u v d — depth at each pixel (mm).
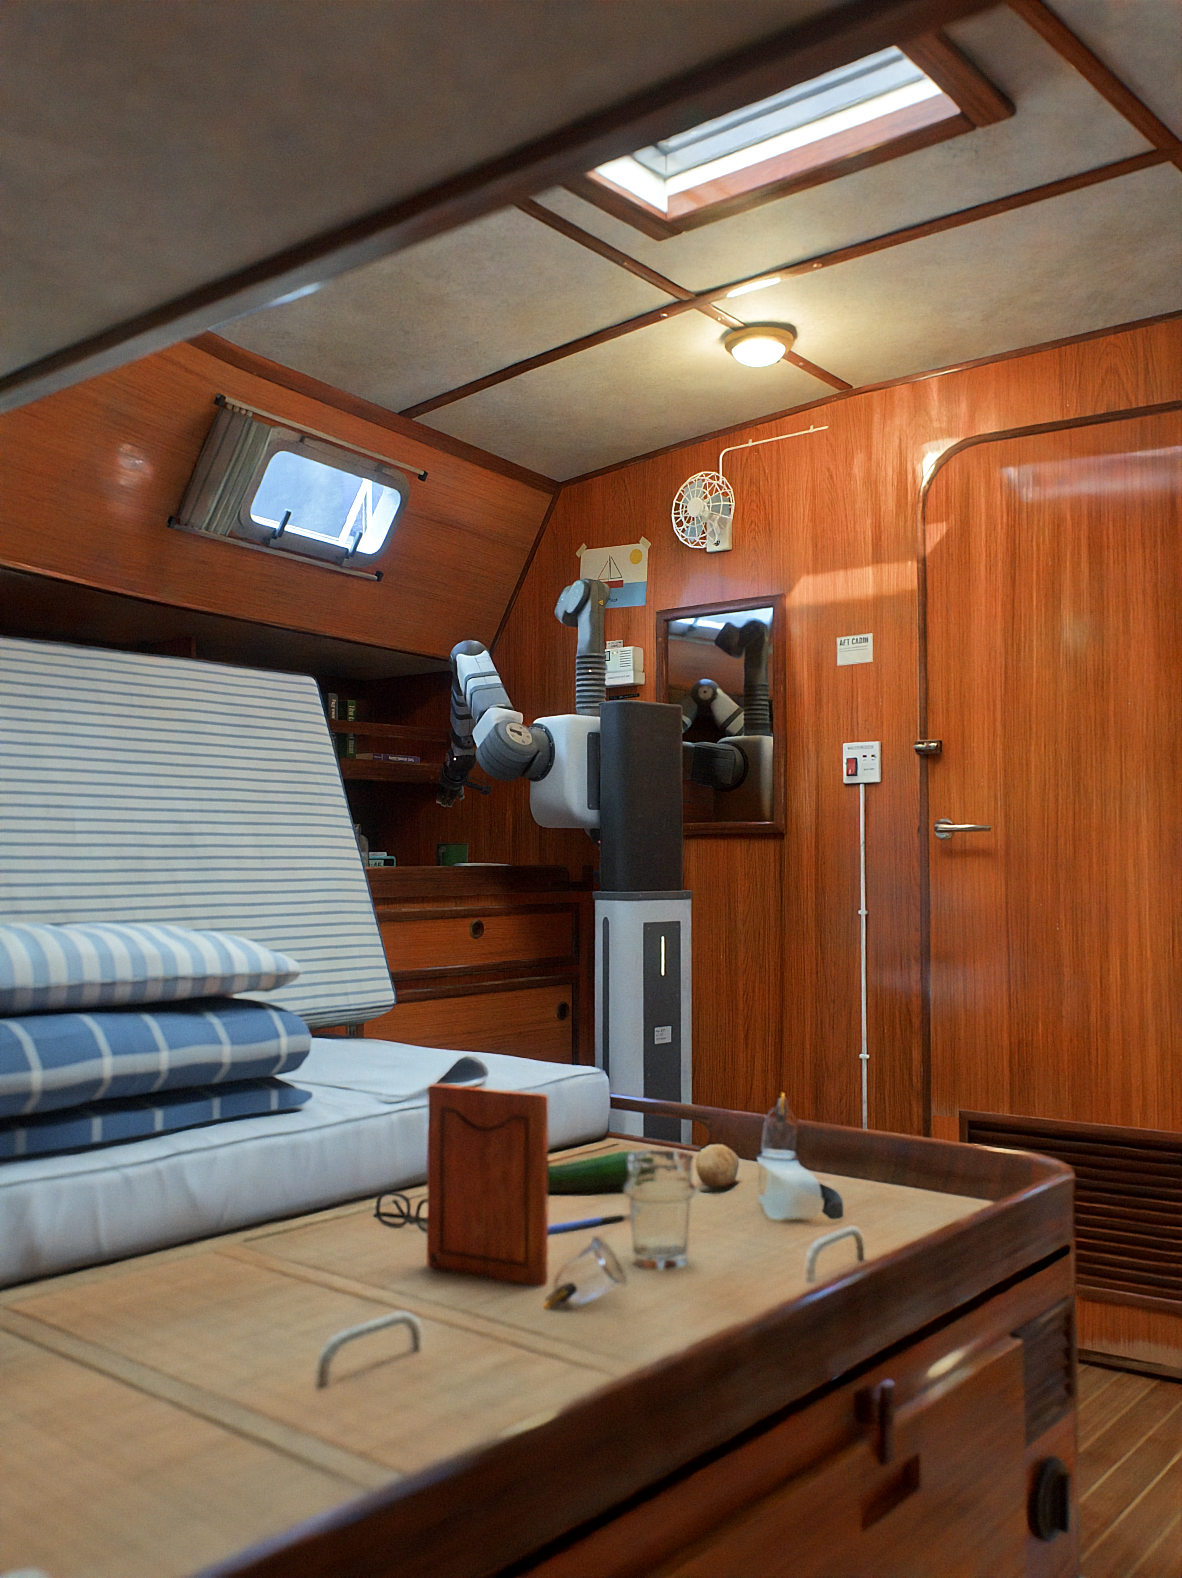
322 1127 1813
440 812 3734
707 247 2255
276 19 823
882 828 2890
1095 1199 2514
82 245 1129
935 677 2707
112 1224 1568
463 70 877
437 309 2457
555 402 2946
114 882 2237
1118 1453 2142
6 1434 1111
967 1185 1883
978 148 1939
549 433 3133
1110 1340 2483
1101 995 2513
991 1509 1466
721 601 3169
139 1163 1607
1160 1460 2117
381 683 3902
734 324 2580
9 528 2343
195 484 2612
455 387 2824
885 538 2907
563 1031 3292
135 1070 1636
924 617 2721
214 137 959
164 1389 1205
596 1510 1004
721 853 3147
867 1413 1283
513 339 2606
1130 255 2297
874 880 2898
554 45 850
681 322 2568
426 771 3642
